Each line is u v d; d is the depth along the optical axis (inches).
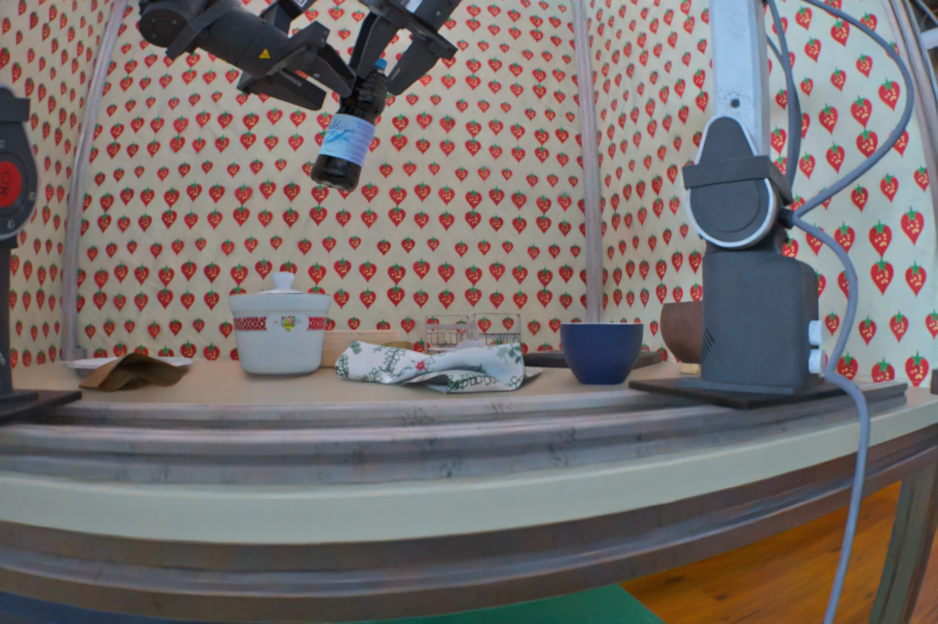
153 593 7.41
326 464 8.55
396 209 43.36
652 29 36.49
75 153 33.69
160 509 7.17
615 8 41.46
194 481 7.77
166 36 14.43
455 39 44.31
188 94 37.64
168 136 37.37
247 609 7.94
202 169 38.49
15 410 7.46
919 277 17.35
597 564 9.85
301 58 17.40
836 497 12.19
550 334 47.49
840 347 10.35
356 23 41.64
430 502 8.46
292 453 8.27
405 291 43.77
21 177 7.95
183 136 37.79
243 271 39.92
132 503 7.02
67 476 7.08
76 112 32.24
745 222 11.81
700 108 32.39
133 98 36.03
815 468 11.77
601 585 9.90
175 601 7.54
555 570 9.60
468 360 22.36
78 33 28.56
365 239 42.71
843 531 64.69
